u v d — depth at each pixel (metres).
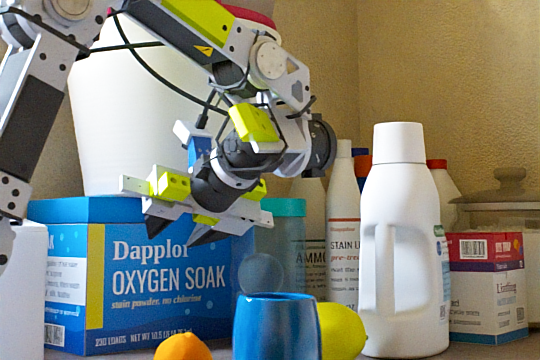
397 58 1.640
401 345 0.951
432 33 1.578
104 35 1.052
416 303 0.988
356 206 1.147
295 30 1.608
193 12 0.809
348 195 1.145
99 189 1.073
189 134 0.957
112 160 1.057
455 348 1.041
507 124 1.434
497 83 1.457
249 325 0.714
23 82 0.683
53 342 1.062
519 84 1.423
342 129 1.664
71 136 1.259
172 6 0.793
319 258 1.366
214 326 1.144
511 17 1.447
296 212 1.073
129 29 1.039
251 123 0.829
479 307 1.079
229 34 0.844
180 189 0.891
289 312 0.711
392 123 1.037
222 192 0.900
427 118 1.569
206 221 0.932
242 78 0.853
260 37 0.874
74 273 1.039
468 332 1.085
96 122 1.068
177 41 0.853
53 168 1.233
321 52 1.650
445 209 1.387
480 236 1.090
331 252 1.131
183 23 0.809
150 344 1.069
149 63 1.037
